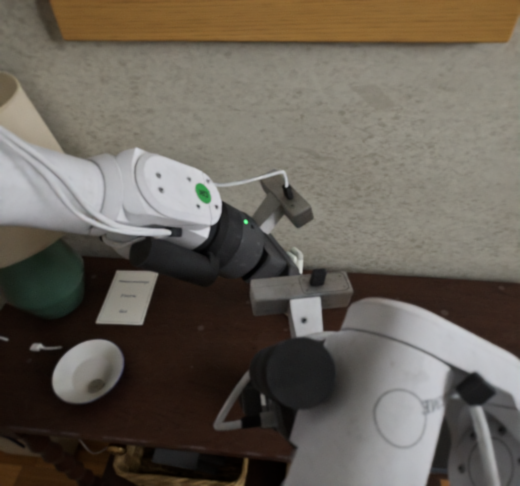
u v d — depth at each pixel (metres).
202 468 1.077
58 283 0.648
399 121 0.557
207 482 0.950
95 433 0.571
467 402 0.197
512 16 0.430
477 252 0.722
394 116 0.553
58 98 0.590
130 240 0.389
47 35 0.525
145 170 0.340
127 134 0.622
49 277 0.635
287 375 0.188
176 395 0.607
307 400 0.186
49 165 0.275
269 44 0.502
